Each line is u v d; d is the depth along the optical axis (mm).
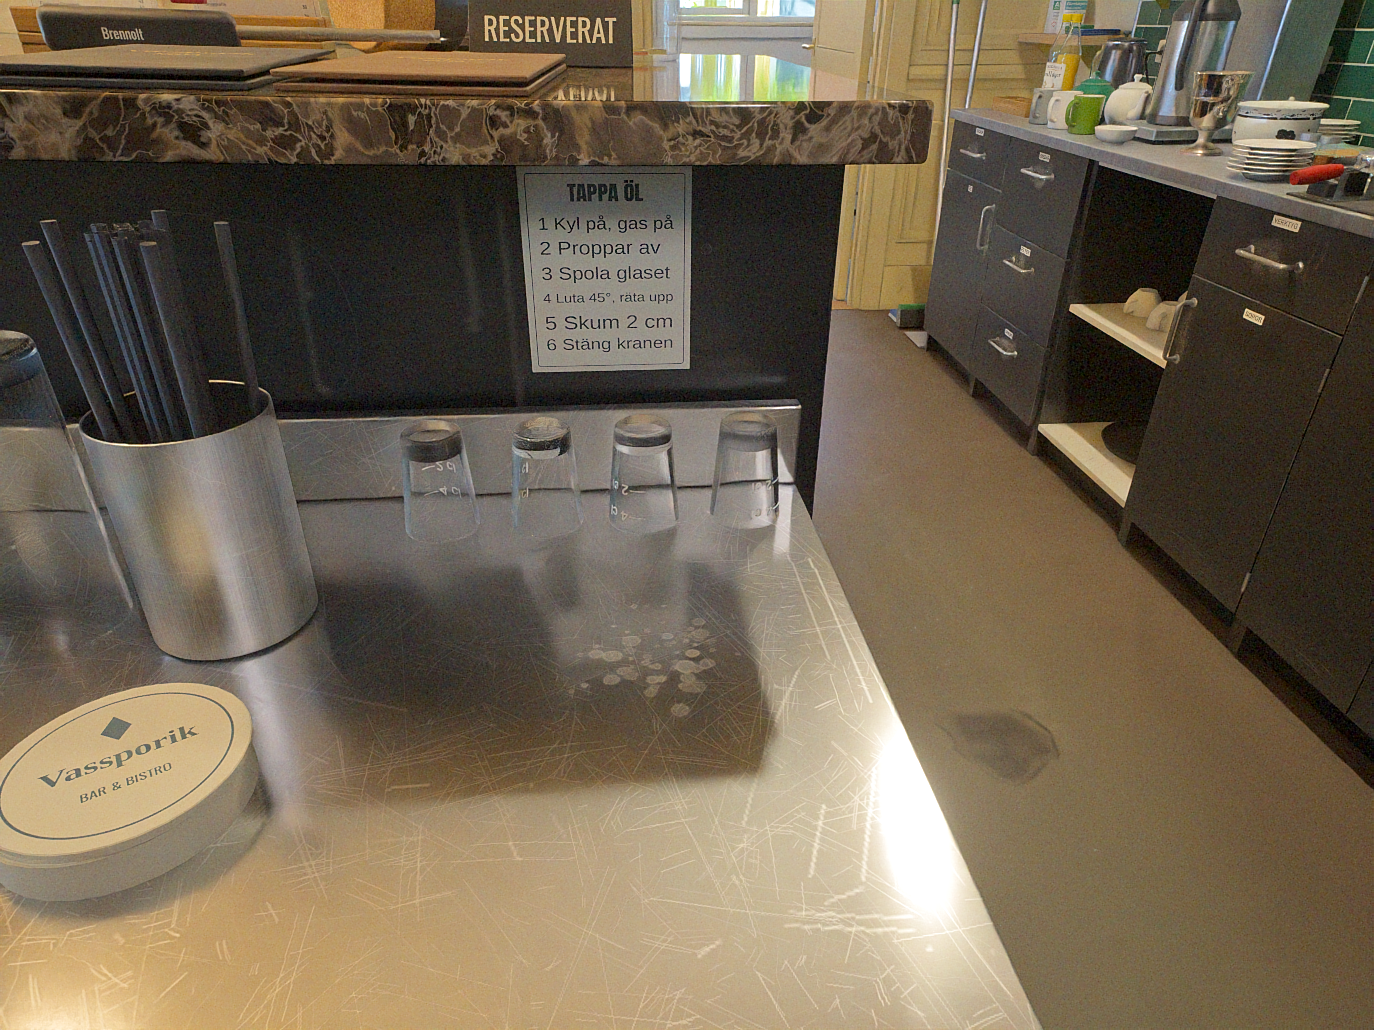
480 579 524
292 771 392
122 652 463
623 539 565
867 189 3958
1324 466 1683
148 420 421
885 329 3949
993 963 317
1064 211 2548
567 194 544
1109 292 2590
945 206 3390
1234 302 1896
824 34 4394
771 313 596
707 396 621
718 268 578
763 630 483
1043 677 1887
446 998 304
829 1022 298
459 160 450
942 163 3775
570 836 362
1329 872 1477
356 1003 302
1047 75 3176
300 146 440
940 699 1822
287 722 419
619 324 587
